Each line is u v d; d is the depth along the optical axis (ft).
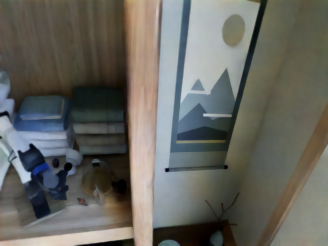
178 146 5.171
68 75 4.746
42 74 4.584
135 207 3.332
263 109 5.196
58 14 4.053
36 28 4.078
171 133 4.908
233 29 3.925
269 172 5.206
